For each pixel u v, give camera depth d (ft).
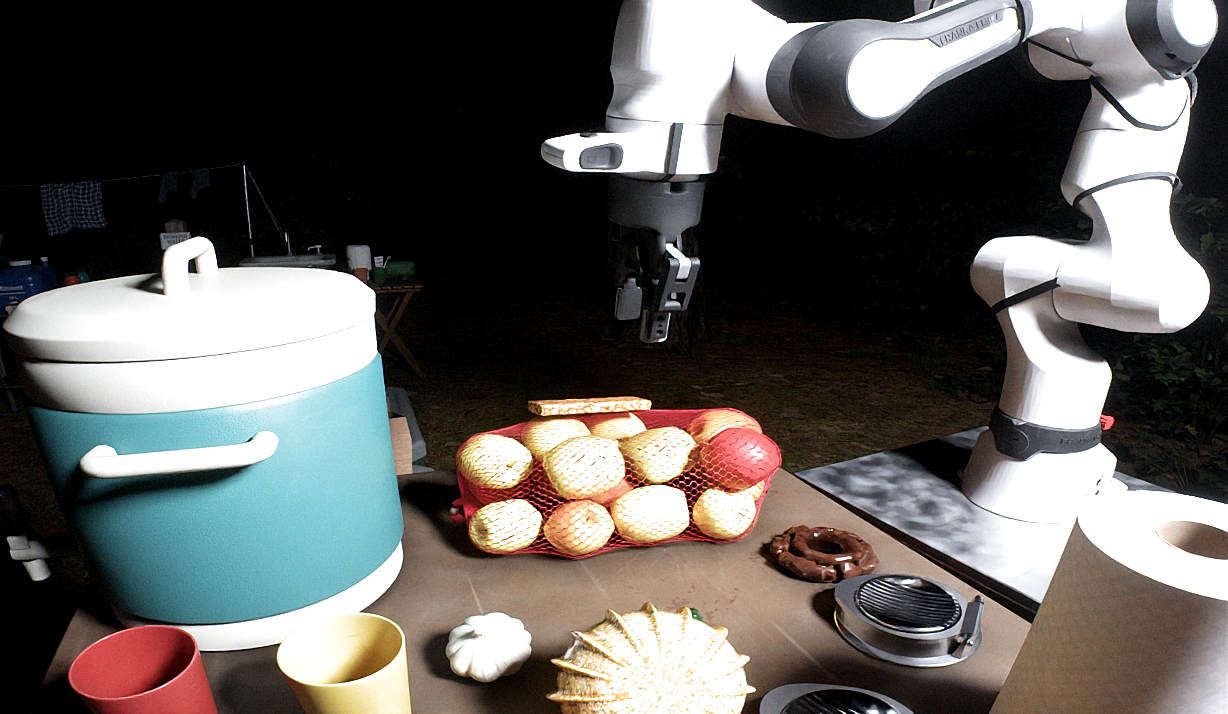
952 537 2.235
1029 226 17.325
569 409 2.210
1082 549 1.011
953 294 19.091
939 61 1.450
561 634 1.689
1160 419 9.446
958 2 1.479
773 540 2.128
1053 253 2.178
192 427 1.294
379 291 11.067
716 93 1.553
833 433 9.707
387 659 1.340
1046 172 16.362
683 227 1.721
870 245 27.835
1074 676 0.987
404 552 2.061
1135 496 1.144
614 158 1.557
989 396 11.272
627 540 2.107
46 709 1.223
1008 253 2.313
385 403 1.815
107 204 16.995
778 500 2.506
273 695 1.380
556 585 1.918
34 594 4.939
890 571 2.010
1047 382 2.230
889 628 1.613
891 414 10.595
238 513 1.393
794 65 1.361
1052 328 2.292
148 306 1.271
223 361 1.299
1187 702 0.862
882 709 1.311
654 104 1.518
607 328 15.999
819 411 10.696
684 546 2.162
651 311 1.834
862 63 1.323
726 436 2.128
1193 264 1.879
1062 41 1.961
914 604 1.724
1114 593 0.927
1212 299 7.459
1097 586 0.960
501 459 2.057
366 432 1.656
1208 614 0.820
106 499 1.307
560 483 1.977
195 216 29.503
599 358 13.662
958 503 2.496
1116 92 2.005
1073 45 1.945
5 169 41.378
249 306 1.338
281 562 1.484
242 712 1.313
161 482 1.304
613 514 2.102
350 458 1.598
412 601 1.802
